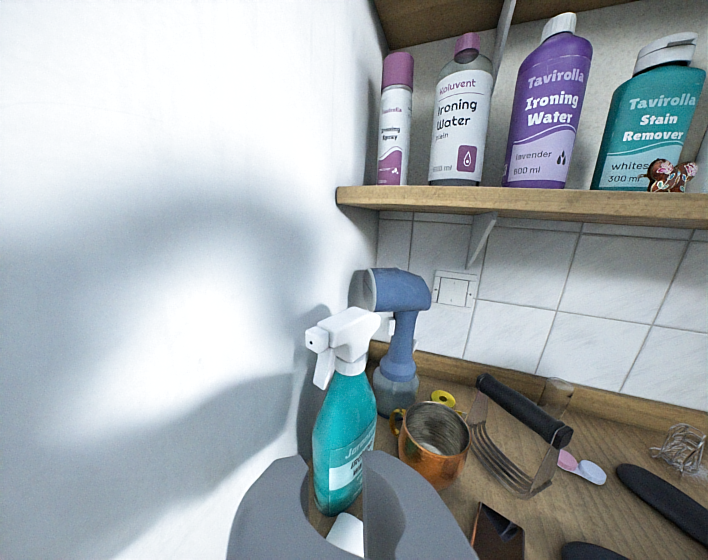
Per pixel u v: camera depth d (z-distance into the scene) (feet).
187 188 0.385
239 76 0.436
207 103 0.387
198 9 0.338
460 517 0.818
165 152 0.340
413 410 1.085
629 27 0.870
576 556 0.642
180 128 0.354
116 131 0.278
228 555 0.180
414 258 1.572
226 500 0.565
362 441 0.767
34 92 0.207
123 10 0.257
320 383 0.636
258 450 0.677
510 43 1.063
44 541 0.250
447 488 0.926
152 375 0.368
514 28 1.039
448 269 1.493
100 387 0.300
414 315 1.180
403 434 0.962
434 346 1.663
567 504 0.840
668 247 0.990
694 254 0.953
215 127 0.411
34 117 0.211
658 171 0.559
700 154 0.679
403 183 1.090
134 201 0.313
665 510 0.759
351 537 0.651
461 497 0.889
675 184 0.563
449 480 0.844
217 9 0.366
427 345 1.684
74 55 0.228
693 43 0.584
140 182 0.316
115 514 0.326
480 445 1.115
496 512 0.783
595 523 0.771
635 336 1.129
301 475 0.311
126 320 0.324
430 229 1.480
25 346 0.228
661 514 0.781
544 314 1.307
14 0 0.184
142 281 0.339
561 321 1.275
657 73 0.626
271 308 0.662
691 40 0.576
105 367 0.304
